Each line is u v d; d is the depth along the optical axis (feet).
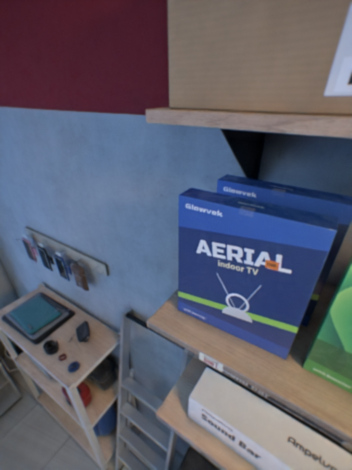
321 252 1.112
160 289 3.537
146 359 4.853
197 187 2.430
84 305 5.362
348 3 0.713
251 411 2.210
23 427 6.759
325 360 1.365
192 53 1.001
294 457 1.944
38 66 2.886
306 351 1.580
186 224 1.457
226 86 0.983
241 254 1.348
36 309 5.211
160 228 2.977
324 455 1.957
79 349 4.596
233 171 2.152
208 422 2.325
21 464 6.123
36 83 3.036
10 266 7.130
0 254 7.142
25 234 5.418
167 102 2.200
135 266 3.624
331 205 1.311
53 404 6.916
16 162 4.199
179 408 2.595
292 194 1.399
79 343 4.705
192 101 1.089
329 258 1.440
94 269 4.257
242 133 1.565
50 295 5.809
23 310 5.192
